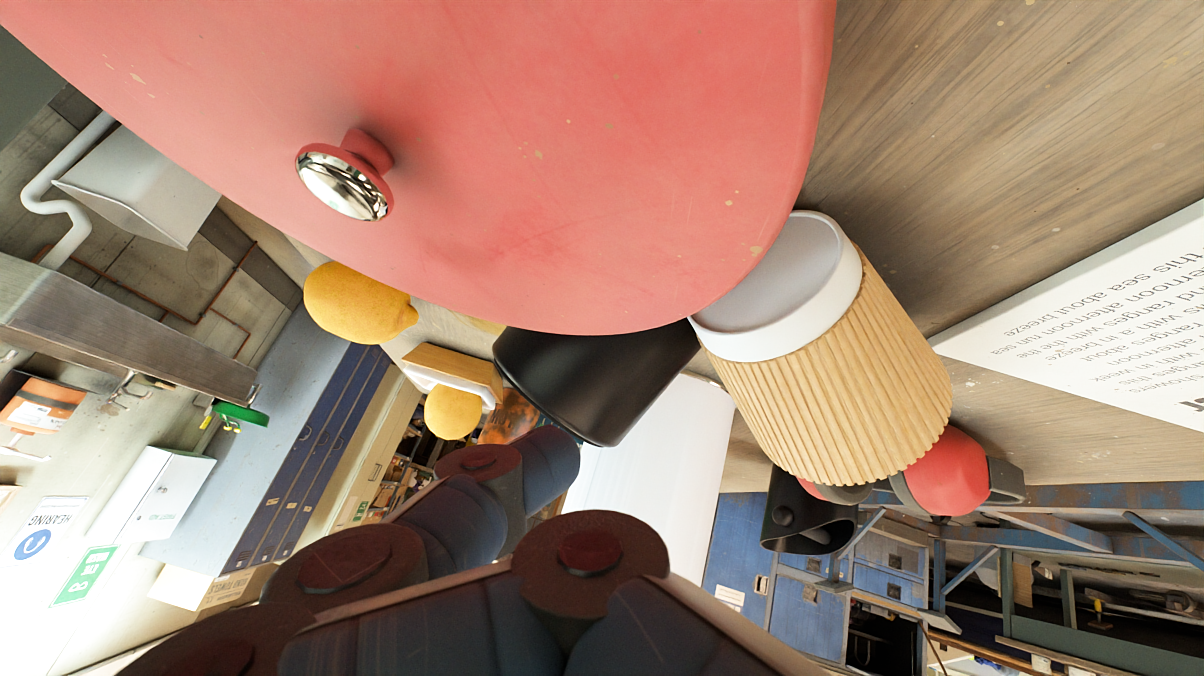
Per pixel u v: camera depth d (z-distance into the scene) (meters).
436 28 0.074
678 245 0.109
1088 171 0.150
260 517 2.779
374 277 0.190
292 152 0.119
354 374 3.363
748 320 0.179
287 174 0.131
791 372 0.179
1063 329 0.210
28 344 1.641
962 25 0.124
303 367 3.007
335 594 0.057
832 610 4.481
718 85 0.070
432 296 0.190
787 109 0.070
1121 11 0.113
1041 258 0.187
